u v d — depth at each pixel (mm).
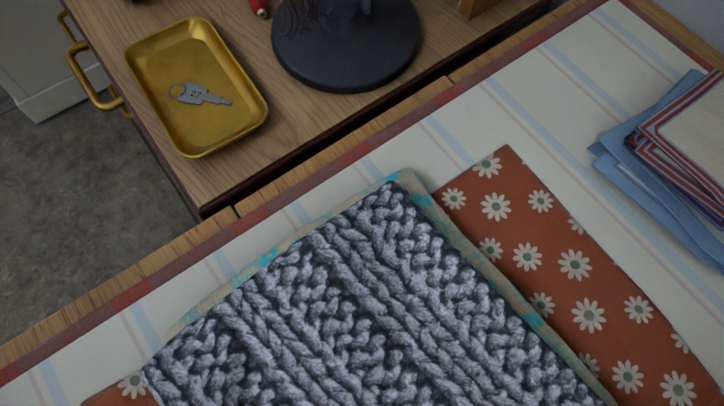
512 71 405
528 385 277
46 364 314
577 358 300
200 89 478
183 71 489
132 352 317
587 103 392
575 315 323
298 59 482
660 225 350
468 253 323
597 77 403
